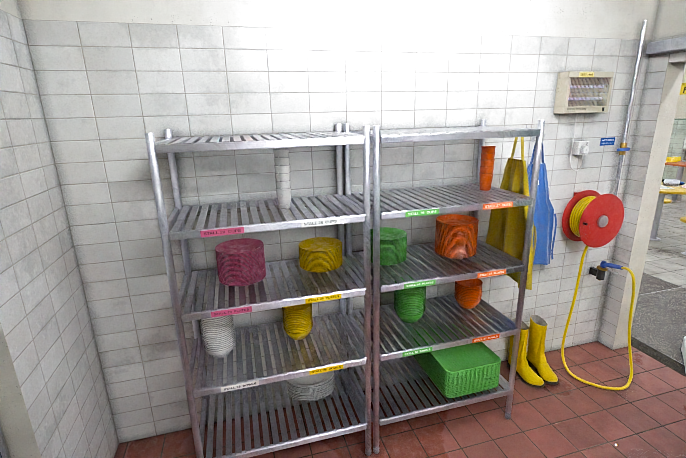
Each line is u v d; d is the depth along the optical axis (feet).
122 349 6.906
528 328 8.722
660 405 7.972
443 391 7.275
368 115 6.997
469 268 6.682
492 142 7.826
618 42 8.009
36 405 4.755
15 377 4.422
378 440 6.931
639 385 8.556
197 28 5.930
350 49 6.615
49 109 5.694
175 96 6.090
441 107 7.335
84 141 5.918
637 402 8.067
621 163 8.701
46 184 5.561
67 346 5.703
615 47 8.021
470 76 7.329
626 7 7.844
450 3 6.868
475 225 6.880
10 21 5.040
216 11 5.939
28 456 4.699
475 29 7.115
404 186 7.556
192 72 6.066
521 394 8.371
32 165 5.228
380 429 7.536
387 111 7.073
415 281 6.251
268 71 6.358
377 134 5.439
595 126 8.406
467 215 7.382
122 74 5.824
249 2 6.026
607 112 8.394
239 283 6.022
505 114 7.739
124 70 5.818
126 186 6.237
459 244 6.941
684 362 9.174
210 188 6.593
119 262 6.510
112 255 6.451
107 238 6.362
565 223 8.655
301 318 6.682
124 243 6.453
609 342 9.887
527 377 8.672
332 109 6.797
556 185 8.538
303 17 6.288
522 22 7.326
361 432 7.476
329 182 7.128
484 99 7.531
